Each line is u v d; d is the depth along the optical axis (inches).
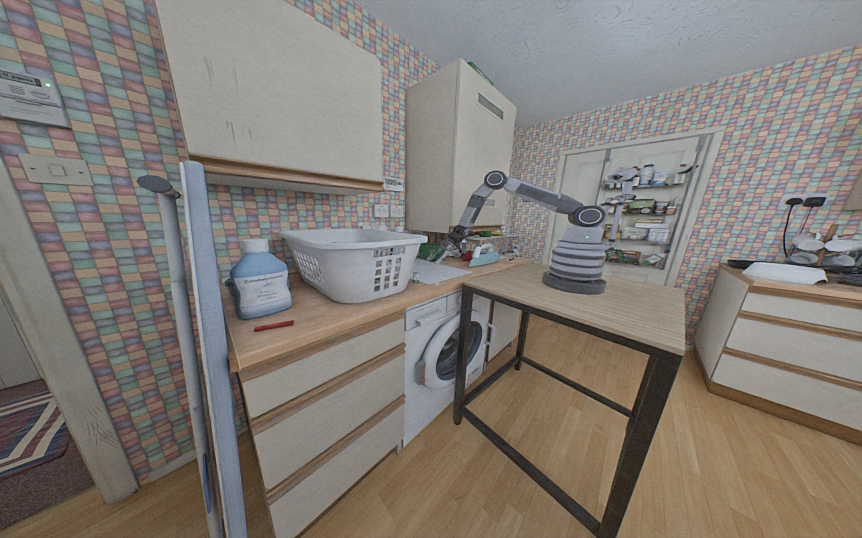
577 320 22.13
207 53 18.78
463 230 34.36
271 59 21.75
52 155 20.97
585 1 35.55
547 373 48.13
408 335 30.38
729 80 52.78
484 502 28.87
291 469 21.04
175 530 25.64
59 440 34.86
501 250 93.18
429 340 34.68
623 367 56.07
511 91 61.50
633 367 56.17
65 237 22.26
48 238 21.63
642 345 18.68
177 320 17.94
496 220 56.65
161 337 28.34
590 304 25.48
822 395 38.18
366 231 40.89
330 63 25.42
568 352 61.76
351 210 43.29
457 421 38.86
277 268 21.99
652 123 62.39
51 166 20.72
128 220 24.78
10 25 18.61
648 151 63.80
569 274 29.65
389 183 47.02
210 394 15.73
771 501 29.75
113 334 25.57
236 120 20.82
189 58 18.16
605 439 37.57
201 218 15.75
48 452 33.13
